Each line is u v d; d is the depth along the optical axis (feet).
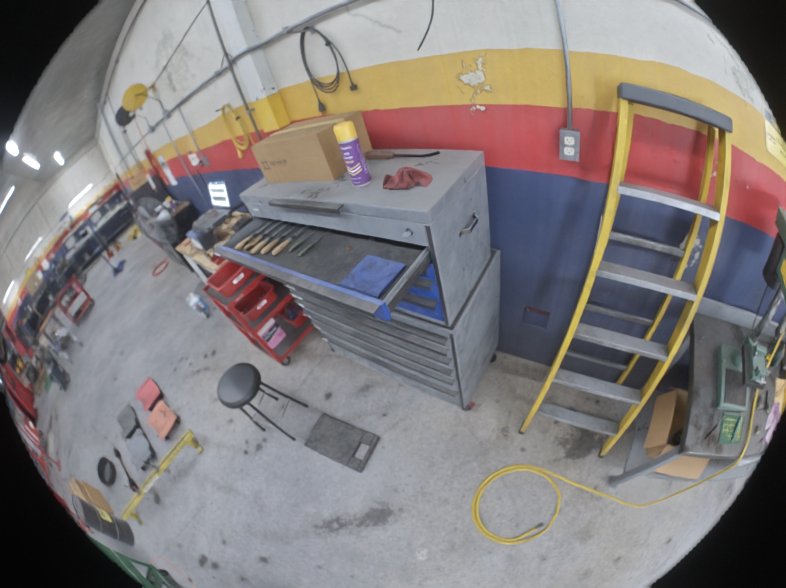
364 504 4.757
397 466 5.279
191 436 5.937
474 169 3.174
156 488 5.085
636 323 3.973
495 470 4.771
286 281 2.984
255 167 6.723
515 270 4.788
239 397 4.961
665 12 0.996
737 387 1.793
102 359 9.847
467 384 4.945
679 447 1.958
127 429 6.391
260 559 3.797
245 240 4.183
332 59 3.615
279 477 5.413
